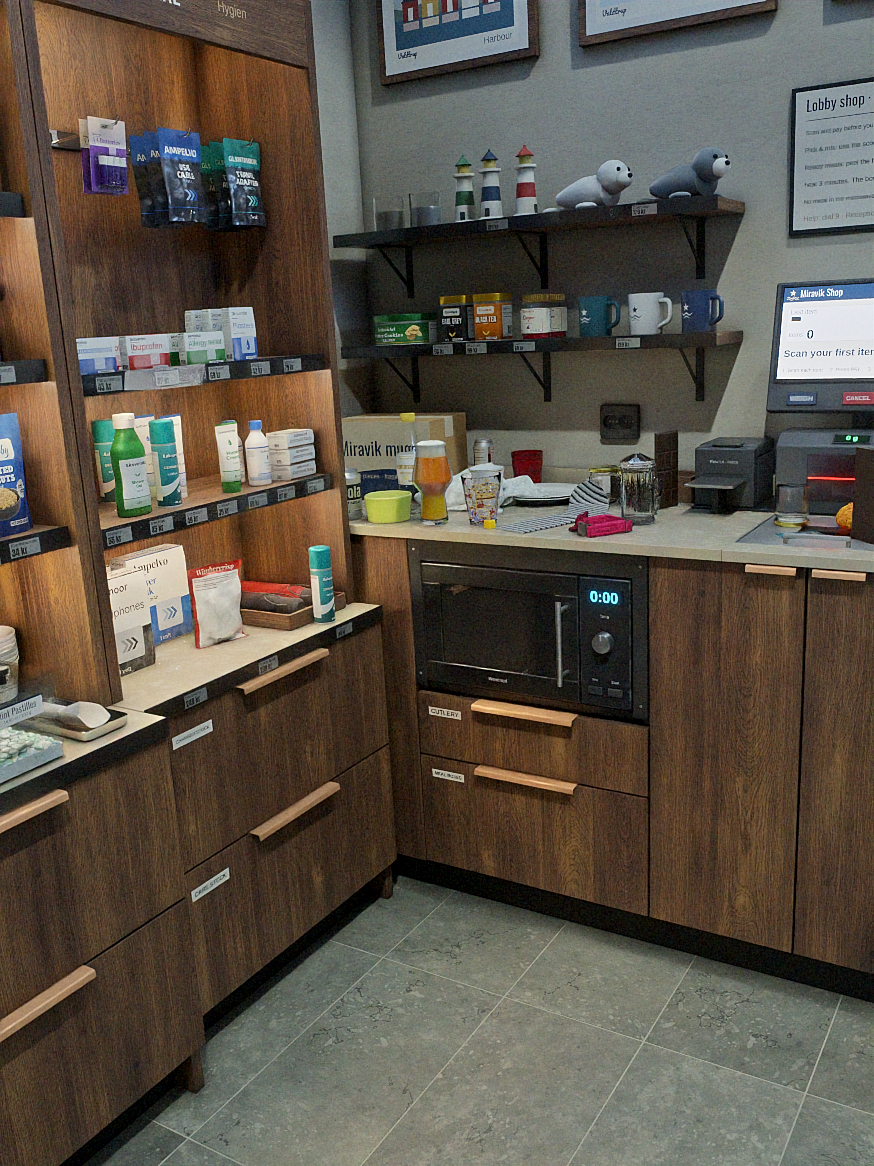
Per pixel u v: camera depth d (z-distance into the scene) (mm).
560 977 2213
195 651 2105
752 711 2000
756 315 2380
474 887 2541
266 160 2223
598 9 2381
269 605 2273
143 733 1706
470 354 2787
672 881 2180
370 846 2427
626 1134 1777
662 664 2076
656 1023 2052
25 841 1534
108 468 2054
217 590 2128
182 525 1952
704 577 1988
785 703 1962
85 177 1881
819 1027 2013
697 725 2067
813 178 2240
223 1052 2036
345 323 2835
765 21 2225
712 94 2316
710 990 2142
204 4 1862
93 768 1623
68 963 1621
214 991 2007
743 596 1956
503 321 2576
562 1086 1897
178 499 1990
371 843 2429
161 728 1739
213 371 1984
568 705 2249
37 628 1841
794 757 1978
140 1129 1846
